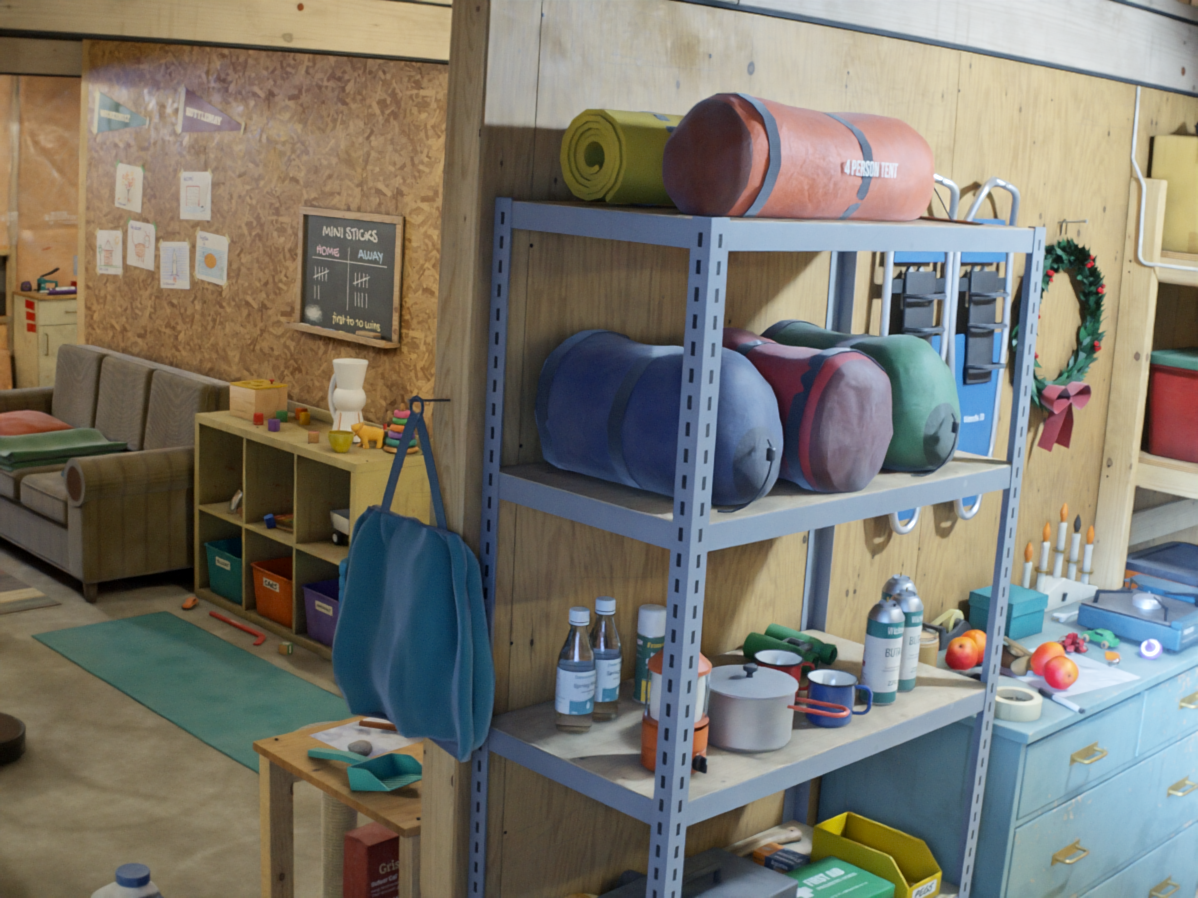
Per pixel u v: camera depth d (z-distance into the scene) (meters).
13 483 6.692
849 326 3.152
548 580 2.729
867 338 2.833
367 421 6.234
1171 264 3.945
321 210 6.300
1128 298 4.005
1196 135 4.207
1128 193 3.971
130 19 4.516
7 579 6.546
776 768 2.522
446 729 2.533
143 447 7.093
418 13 5.254
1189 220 3.938
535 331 2.605
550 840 2.852
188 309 7.171
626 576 2.868
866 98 3.119
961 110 3.364
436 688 2.515
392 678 2.535
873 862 3.005
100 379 7.380
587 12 2.556
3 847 4.102
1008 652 3.449
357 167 6.130
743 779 2.469
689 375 2.232
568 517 2.444
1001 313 3.618
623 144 2.397
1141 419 4.041
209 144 6.917
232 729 5.087
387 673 2.581
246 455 6.146
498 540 2.630
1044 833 3.192
